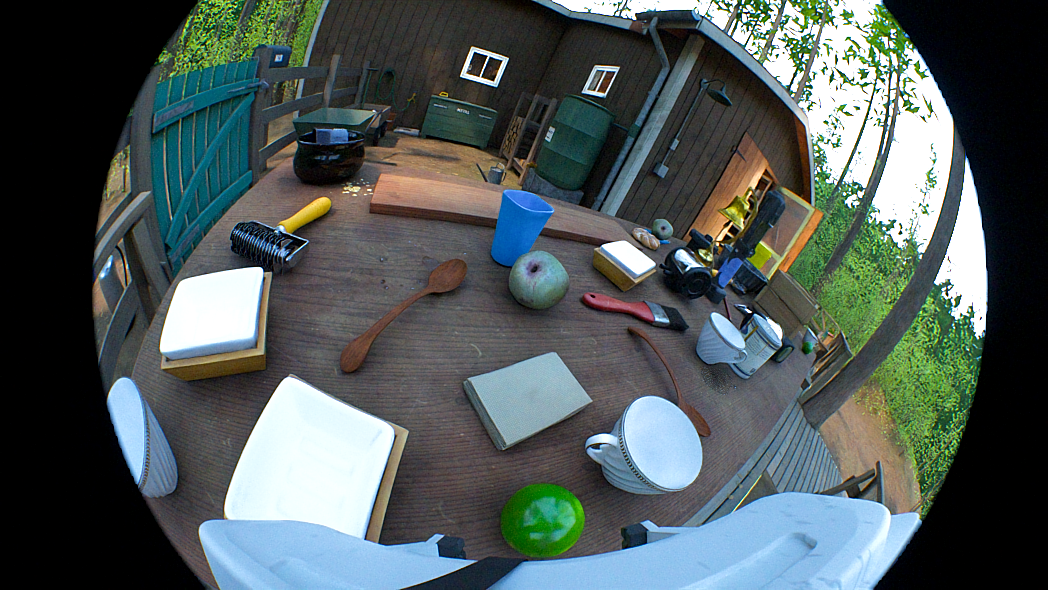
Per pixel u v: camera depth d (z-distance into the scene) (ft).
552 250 1.664
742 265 2.983
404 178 1.560
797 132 8.267
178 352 0.227
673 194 8.896
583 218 2.197
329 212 1.106
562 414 0.757
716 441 0.927
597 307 1.328
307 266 0.817
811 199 11.167
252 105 2.506
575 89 10.449
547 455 0.690
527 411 0.722
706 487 0.728
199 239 2.067
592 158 8.070
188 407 0.236
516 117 12.500
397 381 0.685
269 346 0.538
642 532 0.287
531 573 0.175
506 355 0.923
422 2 8.097
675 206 9.332
